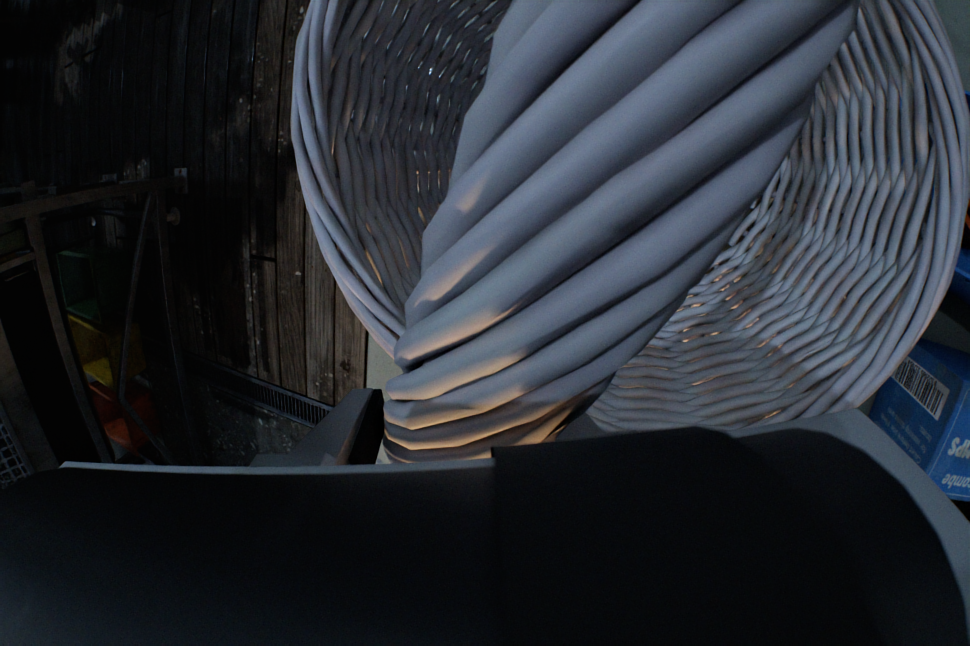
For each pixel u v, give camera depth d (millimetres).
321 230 217
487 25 266
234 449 2266
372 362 522
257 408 2021
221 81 1372
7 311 1157
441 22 240
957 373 155
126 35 1453
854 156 147
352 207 226
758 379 200
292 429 1967
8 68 2062
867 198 143
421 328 52
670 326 299
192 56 1371
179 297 1965
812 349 171
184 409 2047
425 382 56
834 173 173
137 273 1584
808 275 199
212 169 1563
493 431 54
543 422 53
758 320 230
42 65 1830
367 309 227
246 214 1581
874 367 121
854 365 130
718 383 219
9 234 1049
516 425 51
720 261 299
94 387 2337
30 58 1871
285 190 1463
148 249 1941
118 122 1698
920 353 204
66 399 1706
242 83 1342
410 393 60
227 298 1810
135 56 1485
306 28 171
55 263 2558
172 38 1367
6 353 1150
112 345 2074
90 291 2254
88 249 2047
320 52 177
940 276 88
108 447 2279
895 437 230
